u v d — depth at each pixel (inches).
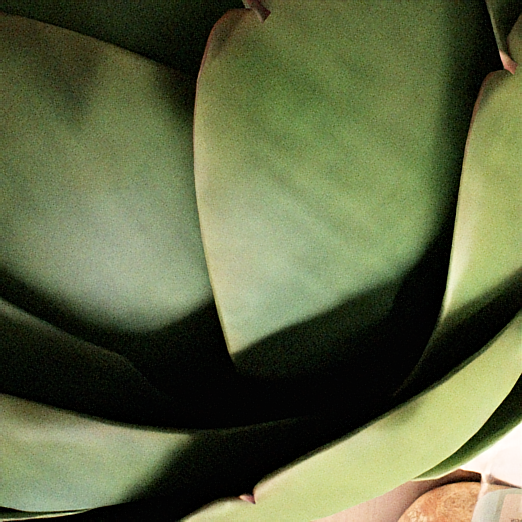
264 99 3.06
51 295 3.37
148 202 3.29
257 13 2.99
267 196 3.18
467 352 4.30
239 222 3.20
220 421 4.98
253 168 3.13
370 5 3.16
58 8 3.07
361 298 3.65
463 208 3.42
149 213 3.31
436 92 3.37
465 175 3.37
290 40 3.04
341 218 3.35
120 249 3.34
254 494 3.56
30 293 3.35
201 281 3.52
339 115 3.18
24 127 3.07
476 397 3.86
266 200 3.19
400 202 3.45
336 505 3.94
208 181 3.10
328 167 3.23
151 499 4.84
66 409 3.32
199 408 4.26
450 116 3.44
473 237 3.52
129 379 3.66
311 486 3.66
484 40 3.49
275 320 3.51
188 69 3.26
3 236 3.21
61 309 3.41
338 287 3.53
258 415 4.92
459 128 3.49
